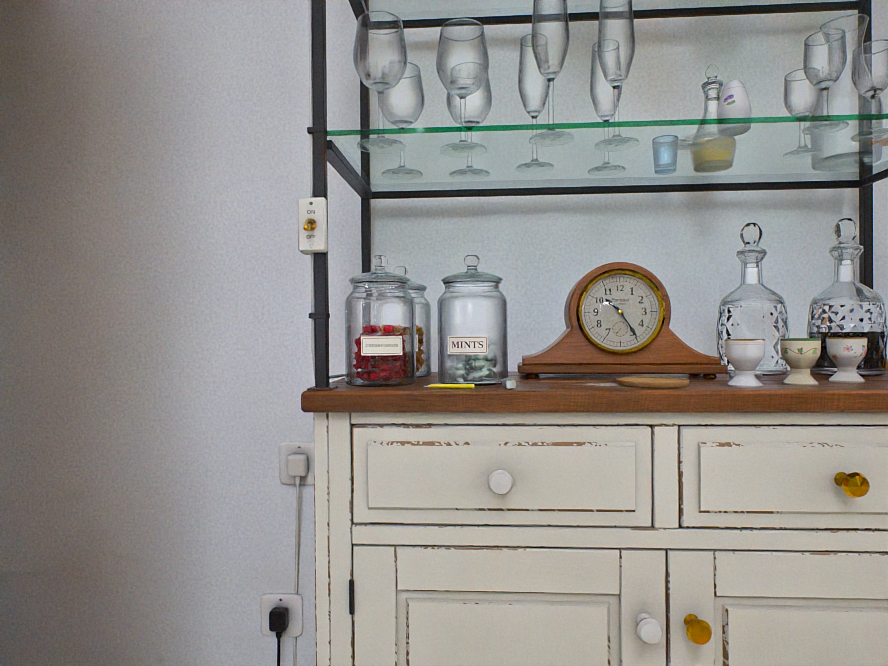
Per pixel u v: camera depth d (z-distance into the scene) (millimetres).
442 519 775
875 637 741
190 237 1170
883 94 1084
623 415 760
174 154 1171
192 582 1173
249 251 1162
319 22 787
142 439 1178
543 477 761
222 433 1167
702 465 748
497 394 752
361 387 817
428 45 1138
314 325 796
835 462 738
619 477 755
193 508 1172
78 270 1185
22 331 1193
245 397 1164
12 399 1195
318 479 786
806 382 786
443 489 769
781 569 747
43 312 1190
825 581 744
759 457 744
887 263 1085
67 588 1190
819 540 745
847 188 1089
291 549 1160
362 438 781
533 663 768
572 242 1122
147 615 1179
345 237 1150
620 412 746
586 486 758
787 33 1095
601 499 756
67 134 1185
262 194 1160
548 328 1125
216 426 1168
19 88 1191
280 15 1156
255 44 1159
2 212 1195
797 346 787
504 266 1130
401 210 1142
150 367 1176
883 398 722
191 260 1170
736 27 1100
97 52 1180
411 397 760
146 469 1178
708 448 748
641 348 898
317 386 790
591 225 1119
